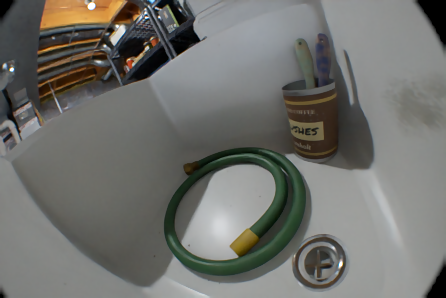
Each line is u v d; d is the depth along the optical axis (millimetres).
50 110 1389
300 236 138
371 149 133
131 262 187
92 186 212
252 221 190
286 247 135
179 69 341
